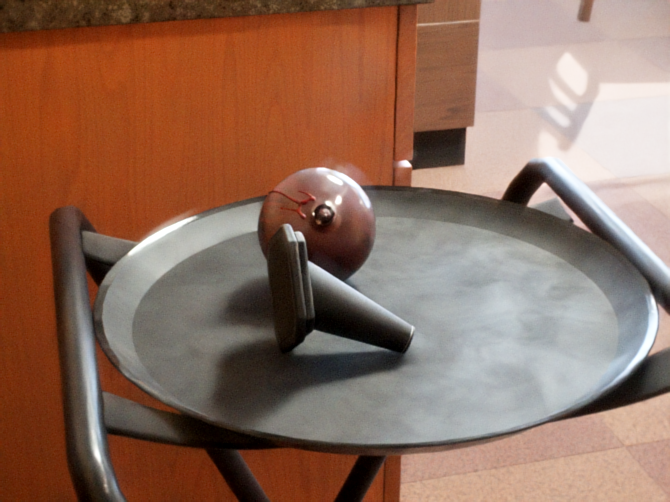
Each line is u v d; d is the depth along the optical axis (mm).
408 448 718
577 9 4432
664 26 4264
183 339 855
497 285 919
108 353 809
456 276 932
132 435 732
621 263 916
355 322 816
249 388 801
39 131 1133
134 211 1187
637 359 799
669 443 2139
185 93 1156
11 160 1136
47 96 1123
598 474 2060
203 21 1134
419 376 812
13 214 1156
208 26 1137
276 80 1174
